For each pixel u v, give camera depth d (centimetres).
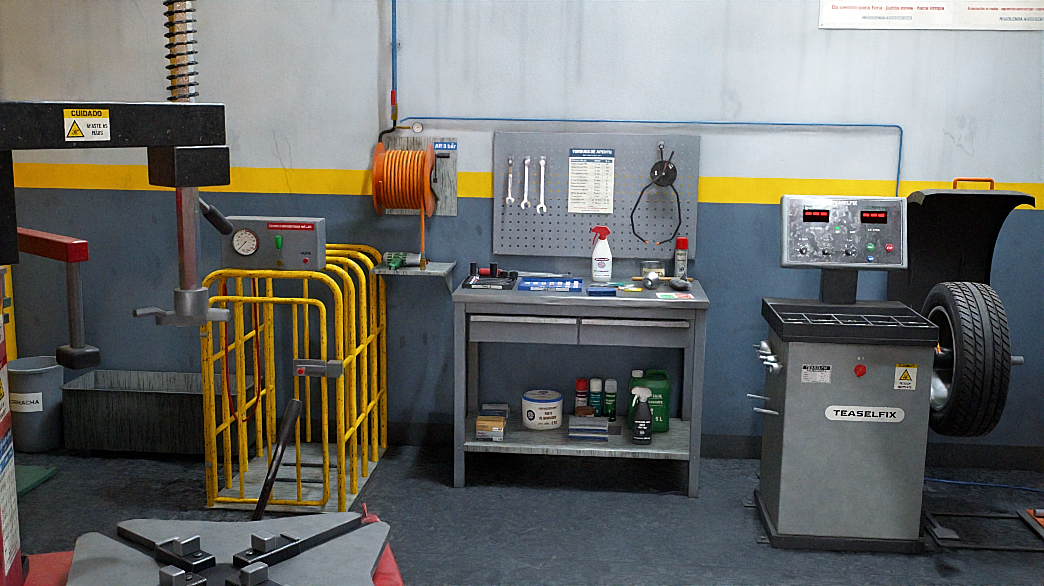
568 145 488.2
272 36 491.9
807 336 388.9
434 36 486.1
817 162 482.2
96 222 514.2
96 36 498.5
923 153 477.8
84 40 499.3
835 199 424.8
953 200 451.1
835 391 394.5
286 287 512.2
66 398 491.4
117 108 204.0
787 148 482.2
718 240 491.8
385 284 501.5
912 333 385.6
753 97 479.5
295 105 496.6
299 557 222.2
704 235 491.9
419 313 509.2
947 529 388.8
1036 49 466.4
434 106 491.6
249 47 493.7
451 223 500.4
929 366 390.1
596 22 479.3
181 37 216.0
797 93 477.6
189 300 224.0
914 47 470.3
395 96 484.9
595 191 490.6
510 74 486.3
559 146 488.6
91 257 517.4
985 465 499.9
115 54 499.2
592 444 464.2
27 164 511.9
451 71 488.2
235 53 494.7
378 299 509.6
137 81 500.6
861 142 479.1
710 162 486.0
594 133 487.9
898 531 401.8
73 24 498.4
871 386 393.1
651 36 478.4
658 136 484.2
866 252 420.8
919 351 389.5
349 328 440.2
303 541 231.3
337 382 422.6
